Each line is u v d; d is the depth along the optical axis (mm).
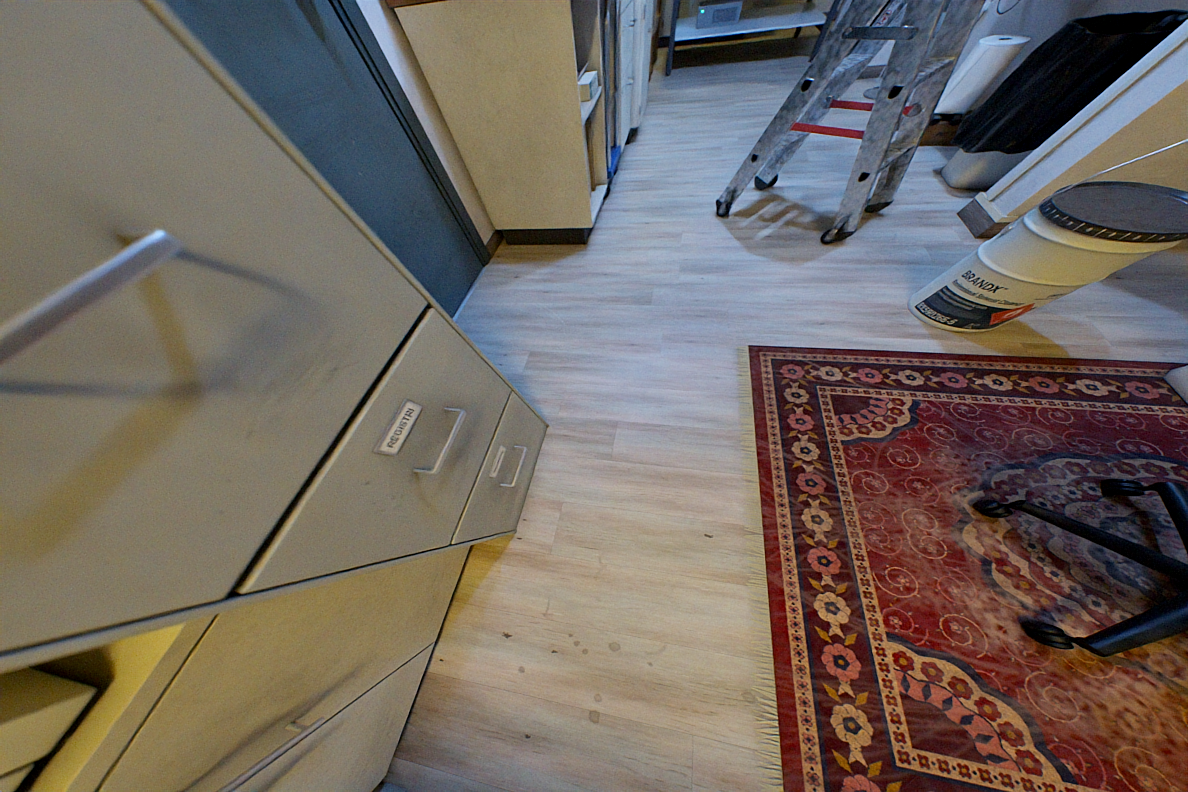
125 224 153
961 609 646
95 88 140
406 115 929
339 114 748
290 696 362
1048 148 1052
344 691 439
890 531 734
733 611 687
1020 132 1190
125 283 138
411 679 595
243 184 194
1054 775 521
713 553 751
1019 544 696
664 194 1687
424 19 833
